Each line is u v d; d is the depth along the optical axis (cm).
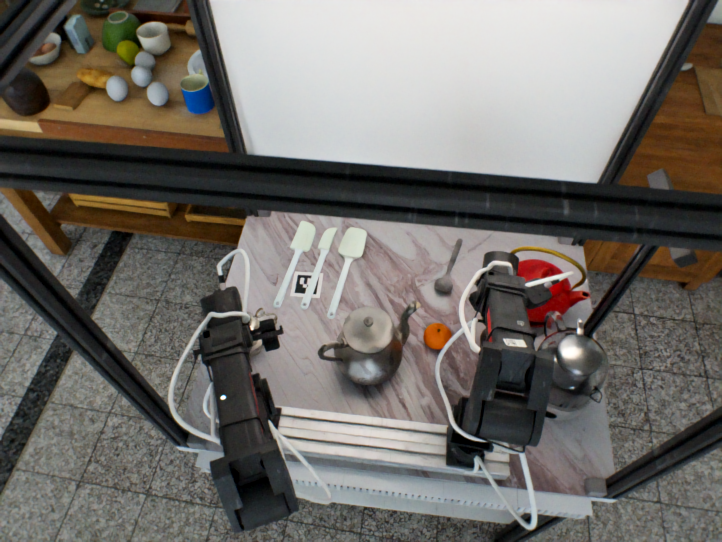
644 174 176.3
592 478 96.6
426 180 37.4
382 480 99.5
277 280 125.0
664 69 89.0
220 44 99.0
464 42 92.9
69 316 61.0
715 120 152.7
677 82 162.9
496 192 37.4
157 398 86.5
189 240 244.2
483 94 101.2
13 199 208.5
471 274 125.7
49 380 205.1
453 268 126.7
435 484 99.0
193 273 233.6
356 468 100.5
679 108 155.8
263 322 103.0
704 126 154.1
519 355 63.3
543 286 97.2
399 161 118.3
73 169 38.1
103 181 39.8
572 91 98.2
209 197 38.9
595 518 176.0
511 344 65.3
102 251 240.8
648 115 97.4
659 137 162.5
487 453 98.0
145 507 178.7
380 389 109.5
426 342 112.6
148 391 83.3
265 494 67.0
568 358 92.7
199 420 105.9
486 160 114.9
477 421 63.2
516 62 94.8
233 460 64.4
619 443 190.2
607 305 100.2
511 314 73.1
